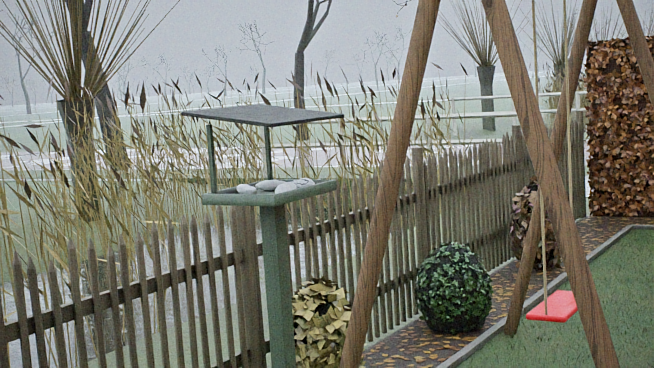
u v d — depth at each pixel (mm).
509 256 6898
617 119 8530
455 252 5092
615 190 8620
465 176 6170
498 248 6752
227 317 3881
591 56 8592
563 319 3609
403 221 5350
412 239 5436
